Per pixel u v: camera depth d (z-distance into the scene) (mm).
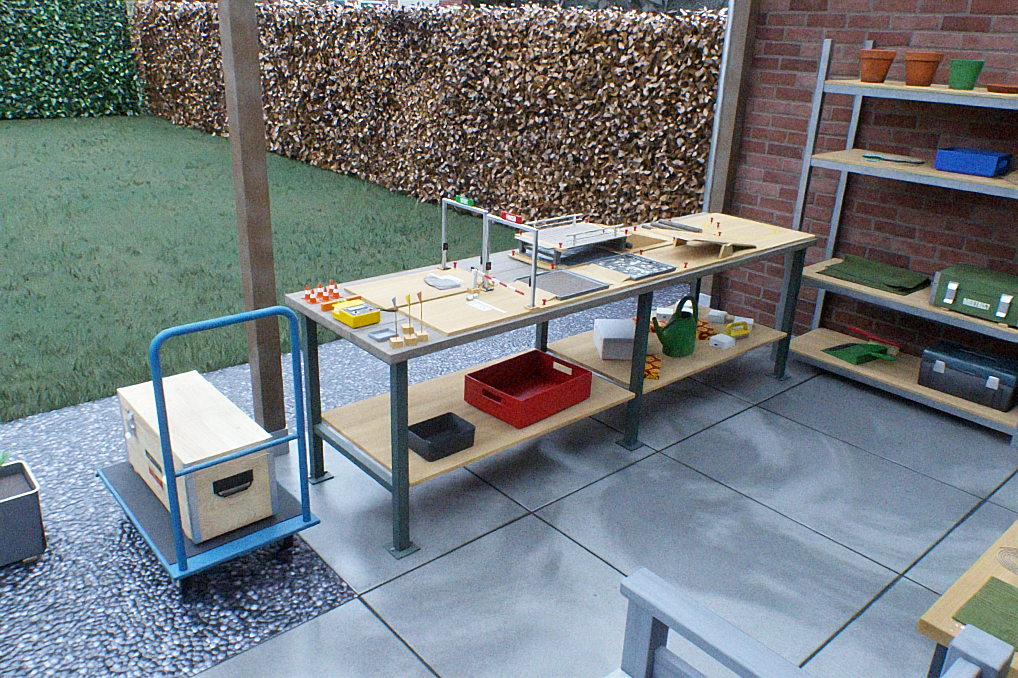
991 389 3505
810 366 4156
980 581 1446
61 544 2563
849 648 2252
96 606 2303
